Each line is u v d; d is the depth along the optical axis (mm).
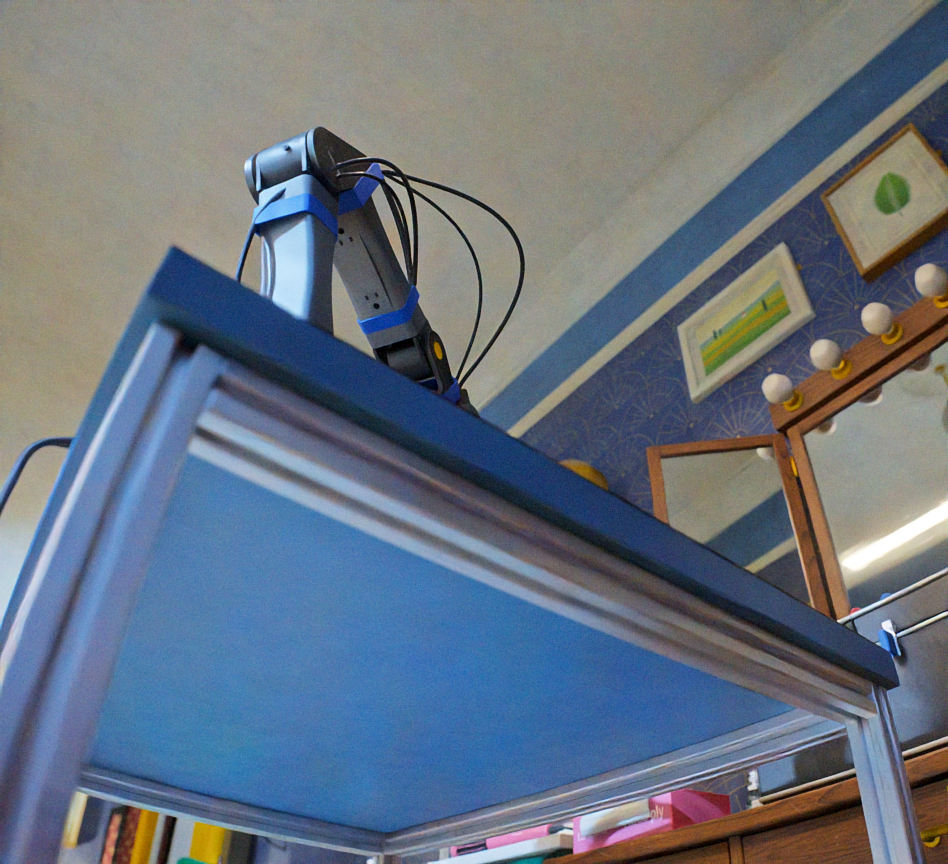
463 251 2621
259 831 924
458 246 2603
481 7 1935
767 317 1841
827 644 551
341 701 609
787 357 1742
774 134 2136
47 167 2211
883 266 1572
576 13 1958
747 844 780
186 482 367
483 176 2383
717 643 459
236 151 2248
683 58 2070
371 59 2041
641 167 2370
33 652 192
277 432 299
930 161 1557
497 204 2471
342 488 321
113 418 247
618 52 2055
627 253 2542
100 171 2250
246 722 657
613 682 581
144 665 556
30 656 191
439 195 2434
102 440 240
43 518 390
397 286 767
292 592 459
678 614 444
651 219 2466
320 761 752
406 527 353
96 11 1825
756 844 771
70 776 183
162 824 4031
